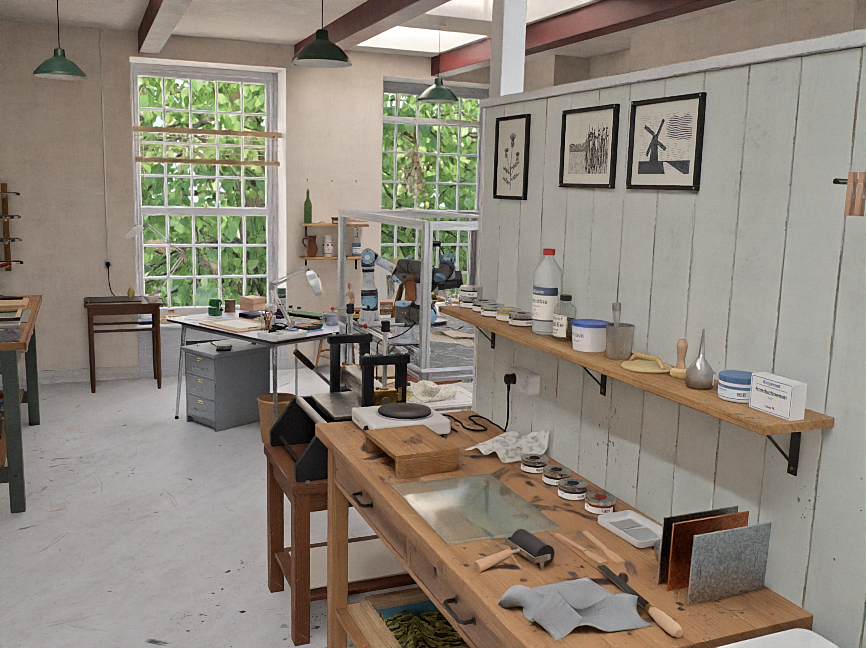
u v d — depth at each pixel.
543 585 1.747
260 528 4.179
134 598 3.445
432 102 6.396
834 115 1.588
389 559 3.449
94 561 3.766
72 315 6.948
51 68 5.107
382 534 2.388
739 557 1.684
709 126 1.908
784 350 1.728
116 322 7.016
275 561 3.507
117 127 6.847
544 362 2.643
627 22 5.043
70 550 3.869
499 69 2.878
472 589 1.725
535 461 2.427
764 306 1.774
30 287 6.790
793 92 1.678
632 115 2.149
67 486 4.666
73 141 6.737
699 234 1.954
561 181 2.486
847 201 1.386
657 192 2.092
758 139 1.771
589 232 2.379
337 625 2.931
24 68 6.517
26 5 5.824
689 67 1.940
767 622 1.621
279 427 3.435
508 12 2.842
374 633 2.729
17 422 4.209
